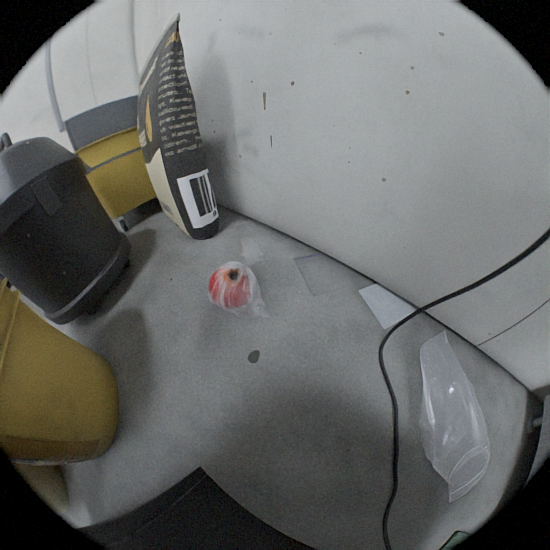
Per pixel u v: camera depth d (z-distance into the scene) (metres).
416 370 0.200
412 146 0.140
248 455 0.140
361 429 0.156
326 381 0.211
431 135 0.113
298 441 0.154
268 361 0.236
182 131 0.226
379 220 0.244
